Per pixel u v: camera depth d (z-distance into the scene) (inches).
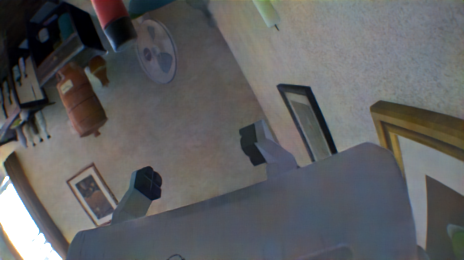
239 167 78.24
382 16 10.16
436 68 8.11
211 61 71.74
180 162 76.39
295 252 3.24
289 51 27.43
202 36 70.13
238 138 76.55
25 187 68.29
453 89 7.42
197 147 75.99
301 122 37.93
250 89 74.18
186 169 76.95
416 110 10.87
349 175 3.59
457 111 7.63
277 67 35.92
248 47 47.16
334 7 14.06
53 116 69.68
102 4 20.24
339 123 24.27
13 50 50.13
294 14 20.49
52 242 72.33
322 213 3.44
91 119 54.99
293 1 19.04
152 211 78.65
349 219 3.17
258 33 35.16
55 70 51.34
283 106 46.02
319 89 25.02
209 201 4.54
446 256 9.90
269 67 40.44
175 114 73.64
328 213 3.39
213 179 78.26
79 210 76.54
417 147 11.76
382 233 2.77
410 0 7.43
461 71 6.37
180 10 67.99
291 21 22.04
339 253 3.01
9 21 42.95
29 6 47.18
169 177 76.97
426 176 11.66
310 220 3.46
